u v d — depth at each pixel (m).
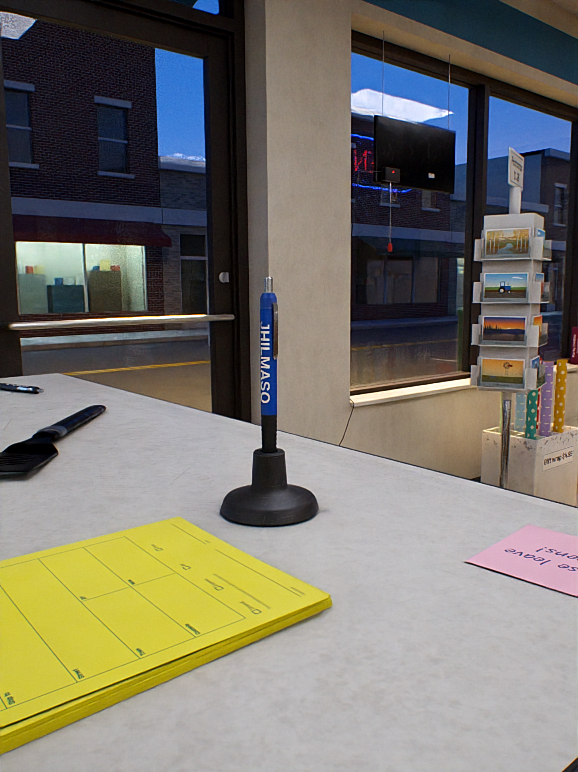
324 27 2.607
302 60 2.557
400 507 0.438
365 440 3.035
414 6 2.916
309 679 0.244
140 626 0.272
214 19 2.441
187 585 0.310
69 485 0.494
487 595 0.310
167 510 0.436
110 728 0.217
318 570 0.341
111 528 0.403
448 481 0.496
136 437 0.655
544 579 0.325
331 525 0.406
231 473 0.523
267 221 2.545
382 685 0.240
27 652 0.252
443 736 0.212
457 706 0.227
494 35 3.305
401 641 0.270
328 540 0.381
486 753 0.203
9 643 0.259
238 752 0.205
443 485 0.486
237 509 0.411
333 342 2.835
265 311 0.409
